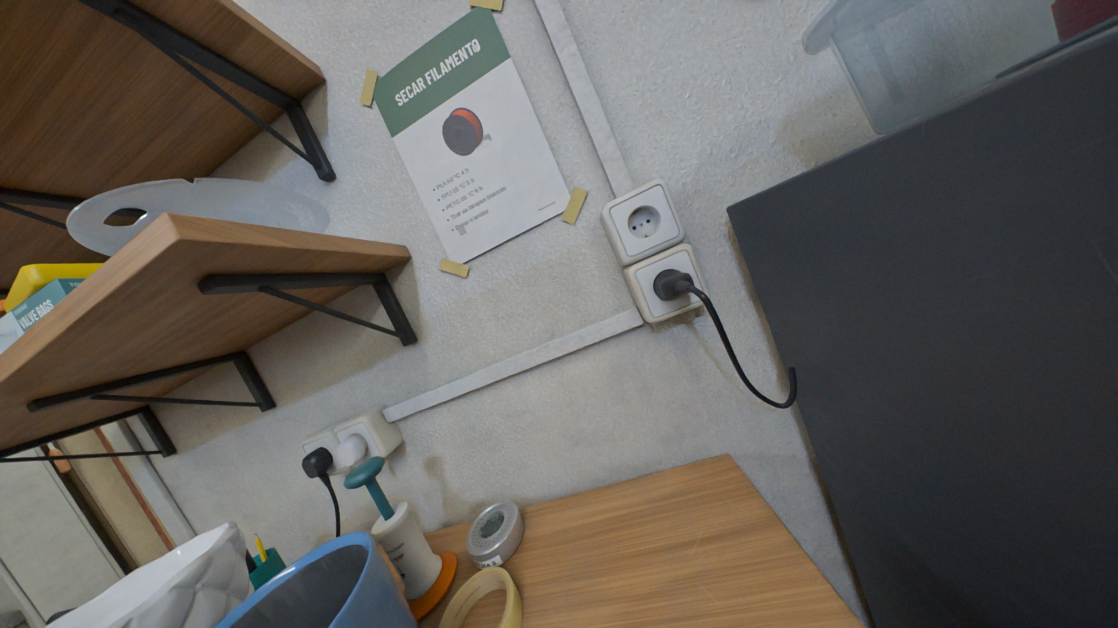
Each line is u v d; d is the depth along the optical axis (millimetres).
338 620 174
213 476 584
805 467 378
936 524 211
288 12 385
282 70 356
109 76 287
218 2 273
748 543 248
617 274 375
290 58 348
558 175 361
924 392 180
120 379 363
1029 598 165
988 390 145
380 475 505
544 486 452
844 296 210
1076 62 86
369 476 320
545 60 344
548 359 395
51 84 272
